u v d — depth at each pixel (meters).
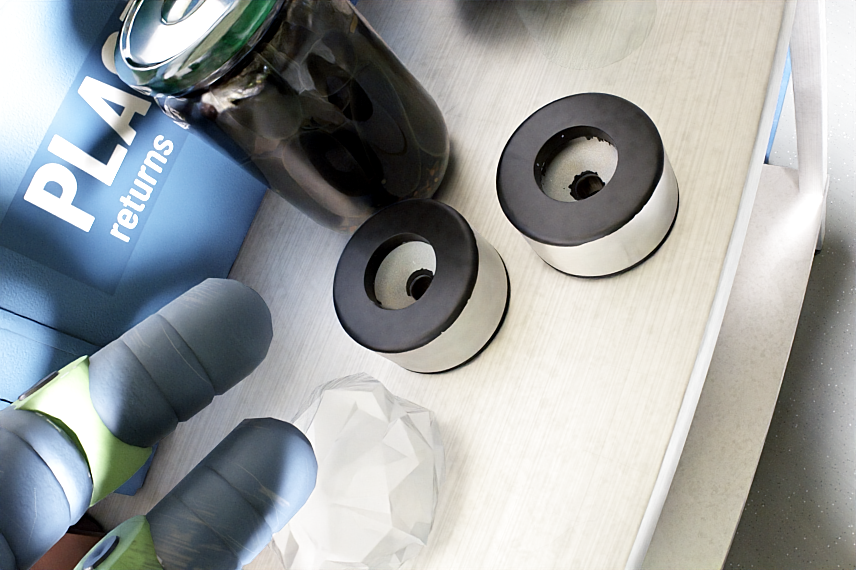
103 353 0.083
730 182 0.280
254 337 0.089
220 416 0.368
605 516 0.258
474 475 0.290
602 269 0.284
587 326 0.289
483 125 0.352
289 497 0.085
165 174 0.347
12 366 0.298
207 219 0.376
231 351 0.087
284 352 0.362
